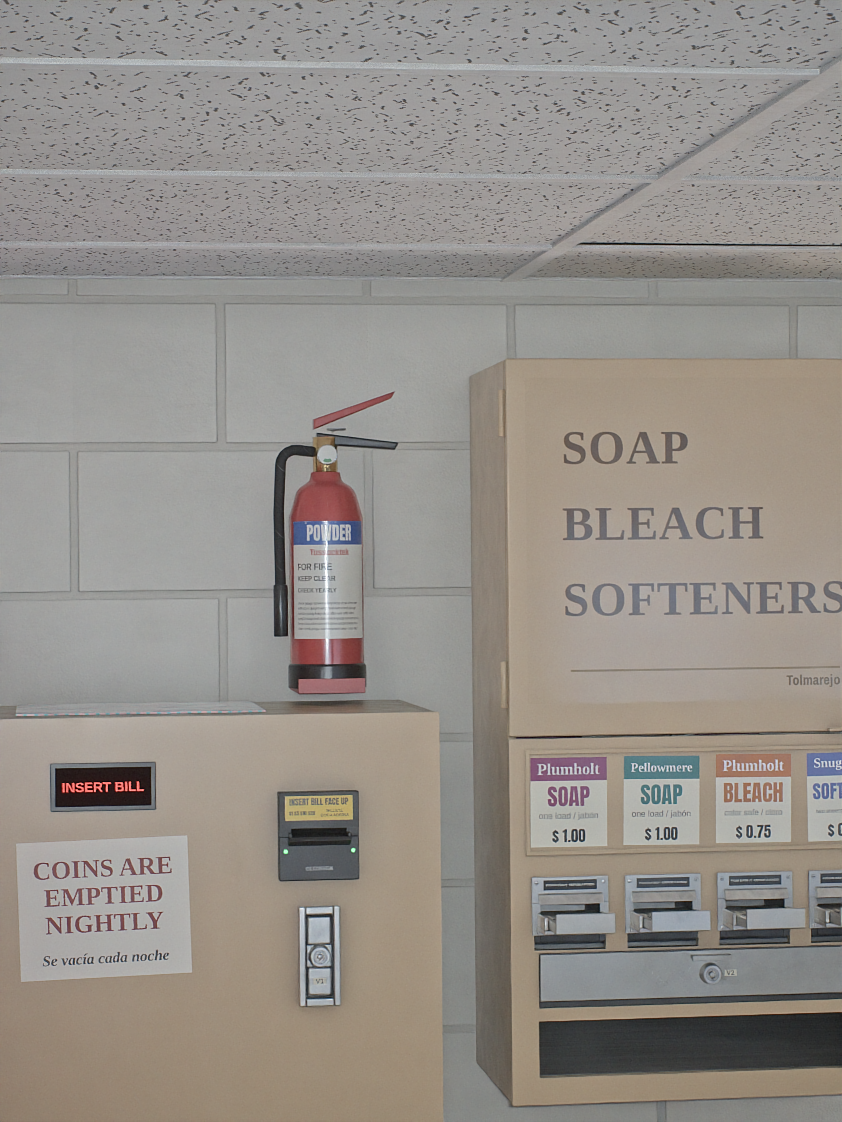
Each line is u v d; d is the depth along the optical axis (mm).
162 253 3548
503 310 3893
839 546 3633
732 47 2190
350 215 3184
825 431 3632
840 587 3633
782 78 2301
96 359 3817
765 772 3618
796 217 3251
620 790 3593
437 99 2403
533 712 3578
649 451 3601
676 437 3605
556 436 3584
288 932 3465
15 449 3804
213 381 3838
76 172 2810
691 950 3601
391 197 3038
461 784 3880
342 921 3474
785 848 3618
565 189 2993
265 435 3848
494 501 3673
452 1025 3879
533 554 3579
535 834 3577
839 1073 3629
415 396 3876
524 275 3808
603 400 3593
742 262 3719
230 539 3839
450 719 3878
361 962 3477
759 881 3612
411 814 3486
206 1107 3450
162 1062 3443
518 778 3575
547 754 3580
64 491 3810
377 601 3866
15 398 3802
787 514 3624
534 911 3572
